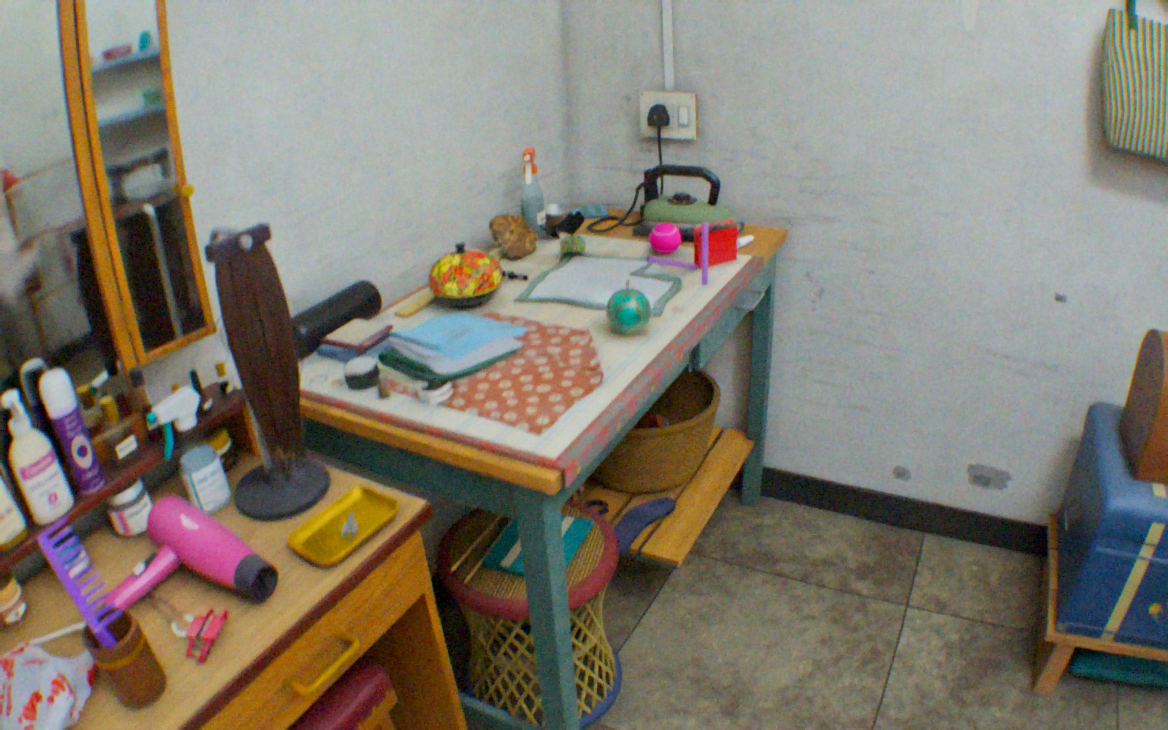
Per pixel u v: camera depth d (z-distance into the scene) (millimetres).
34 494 776
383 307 1489
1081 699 1385
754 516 2136
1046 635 1359
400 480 1139
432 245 1614
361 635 937
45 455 785
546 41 1832
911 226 1691
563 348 1252
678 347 1249
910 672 1567
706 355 1474
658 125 1813
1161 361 1159
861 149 1670
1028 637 1594
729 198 1887
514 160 1822
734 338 2054
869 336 1864
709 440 2089
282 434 962
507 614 1316
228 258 846
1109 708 1338
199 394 1049
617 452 1795
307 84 1204
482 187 1731
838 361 1935
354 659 929
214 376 1161
